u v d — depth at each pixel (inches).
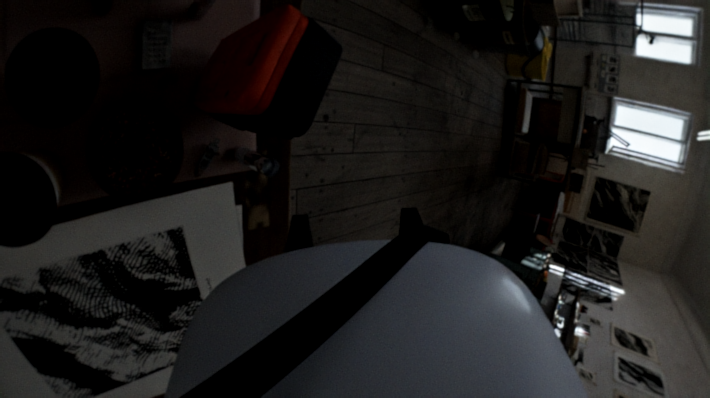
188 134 10.35
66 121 4.53
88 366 8.06
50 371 6.60
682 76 119.13
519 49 71.47
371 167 56.46
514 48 72.11
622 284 141.18
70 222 7.23
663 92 134.17
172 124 7.45
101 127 5.80
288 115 7.00
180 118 9.90
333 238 53.96
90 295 8.14
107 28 6.57
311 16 37.07
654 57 135.13
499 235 162.18
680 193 135.31
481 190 111.32
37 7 4.41
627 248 173.92
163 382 11.26
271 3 11.09
